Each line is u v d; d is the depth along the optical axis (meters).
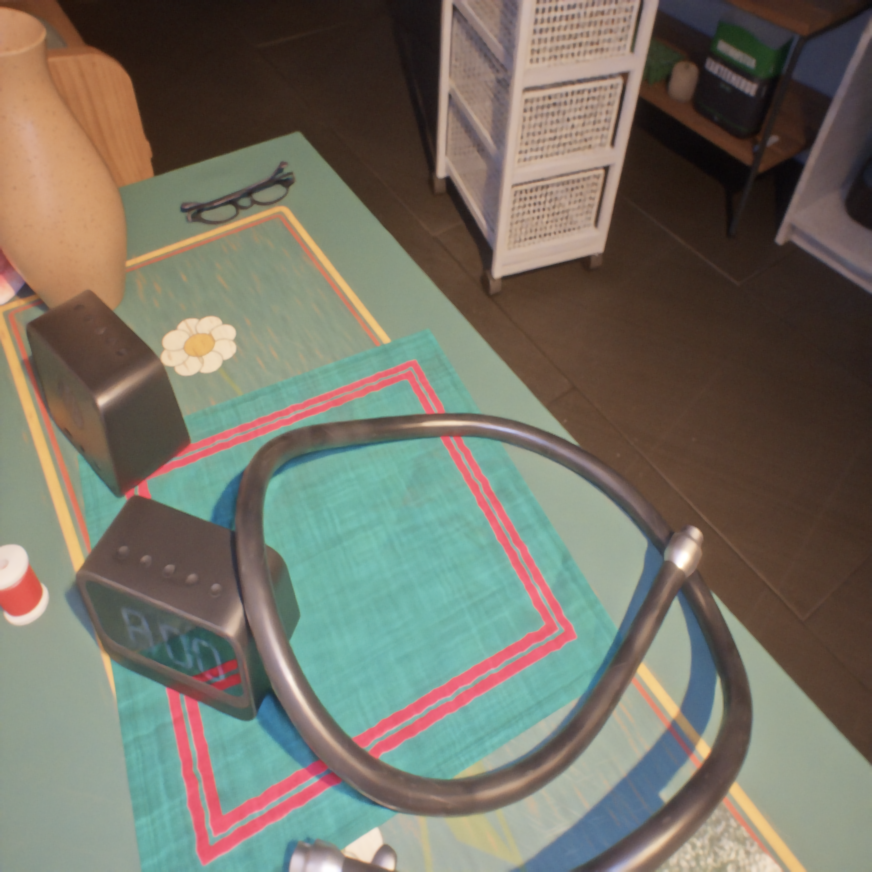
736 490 1.387
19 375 0.632
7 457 0.576
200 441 0.594
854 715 1.123
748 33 1.746
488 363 0.671
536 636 0.498
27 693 0.460
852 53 2.001
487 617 0.505
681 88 1.957
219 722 0.452
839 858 0.424
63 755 0.438
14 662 0.473
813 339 1.681
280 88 2.350
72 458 0.578
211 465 0.579
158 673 0.454
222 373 0.646
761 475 1.414
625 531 0.558
